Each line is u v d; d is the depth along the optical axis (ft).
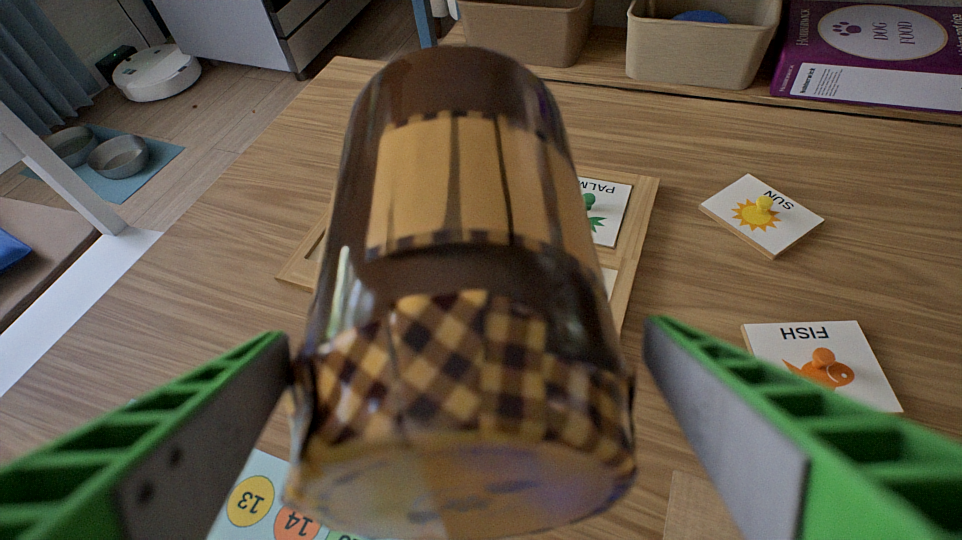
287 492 0.334
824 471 0.185
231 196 2.087
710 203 1.763
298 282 1.722
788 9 5.263
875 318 1.464
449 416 0.272
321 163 2.159
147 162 6.425
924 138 1.877
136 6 7.866
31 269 4.926
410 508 0.356
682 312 1.539
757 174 1.856
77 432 0.224
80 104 7.196
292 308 1.703
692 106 2.132
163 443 0.218
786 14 5.249
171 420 0.231
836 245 1.630
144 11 8.042
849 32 4.875
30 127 6.766
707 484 1.231
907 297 1.494
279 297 1.737
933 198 1.705
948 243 1.593
